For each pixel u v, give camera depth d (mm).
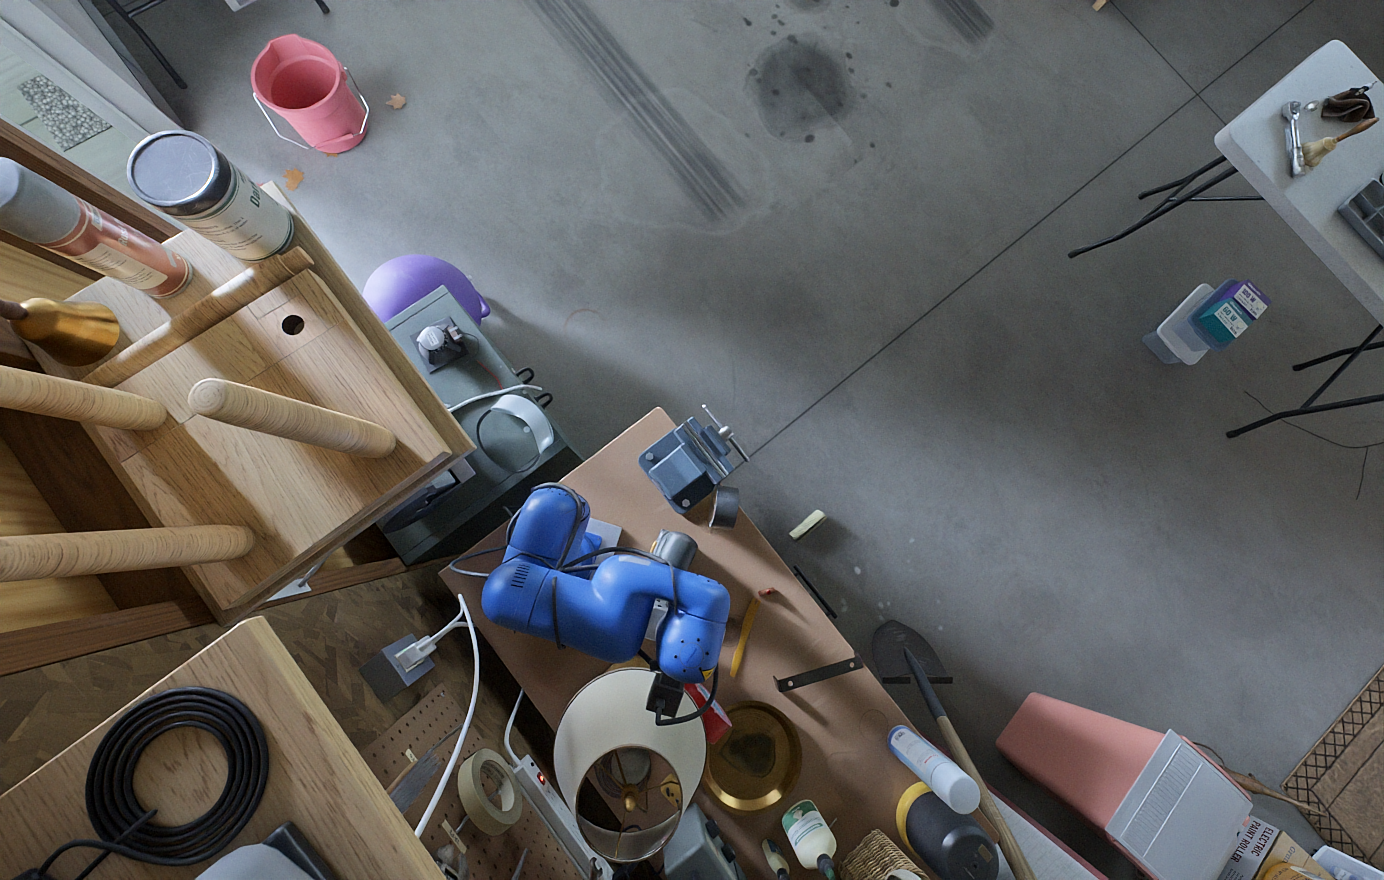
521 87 2297
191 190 598
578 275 2185
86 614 619
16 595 569
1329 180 1683
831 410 2190
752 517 2091
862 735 1195
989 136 2470
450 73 2278
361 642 878
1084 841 2009
